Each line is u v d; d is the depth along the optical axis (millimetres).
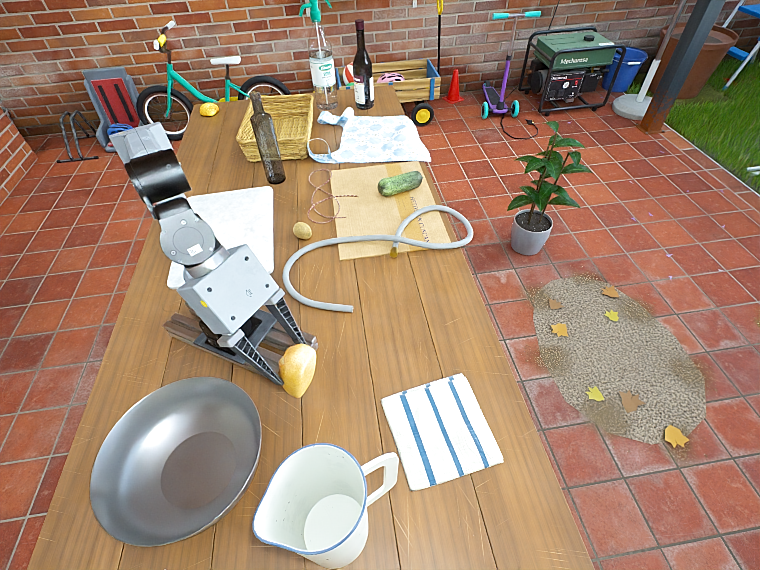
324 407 775
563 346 1713
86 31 2722
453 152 2781
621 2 3088
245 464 690
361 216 1153
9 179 2638
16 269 2151
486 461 690
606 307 1842
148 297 980
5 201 2576
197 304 536
